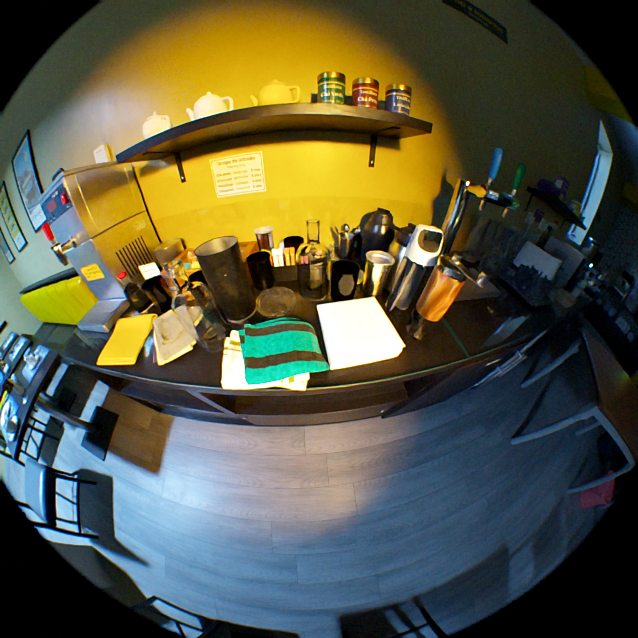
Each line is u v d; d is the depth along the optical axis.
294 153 0.494
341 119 0.319
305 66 0.292
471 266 0.677
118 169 0.319
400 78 0.306
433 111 0.372
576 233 0.740
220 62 0.240
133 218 0.440
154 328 0.348
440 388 0.465
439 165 0.513
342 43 0.233
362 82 0.267
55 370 0.732
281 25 0.177
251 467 0.695
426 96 0.337
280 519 0.486
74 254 0.284
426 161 0.508
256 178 0.535
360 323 0.369
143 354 0.325
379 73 0.302
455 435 0.747
